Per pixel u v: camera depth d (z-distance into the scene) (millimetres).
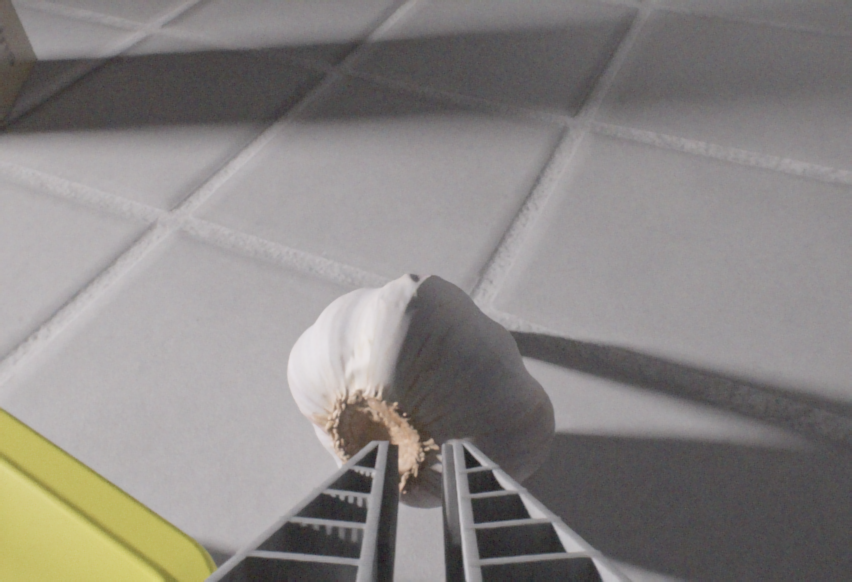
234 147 297
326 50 355
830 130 293
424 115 311
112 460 193
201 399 206
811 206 260
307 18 380
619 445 192
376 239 253
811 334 218
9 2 329
